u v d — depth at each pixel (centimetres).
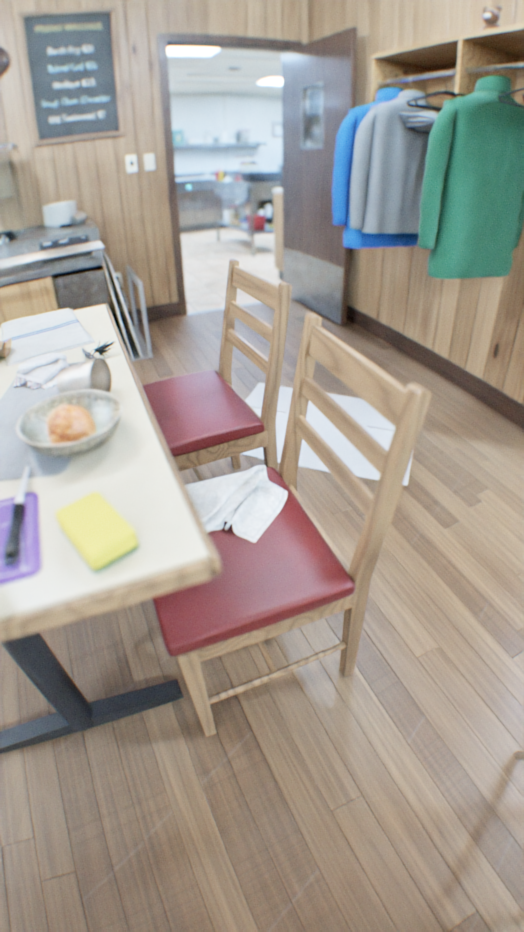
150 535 58.2
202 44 252.2
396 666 118.5
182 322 346.0
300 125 293.0
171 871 76.1
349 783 92.7
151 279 333.4
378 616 132.7
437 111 178.9
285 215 352.5
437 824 83.1
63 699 89.6
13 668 115.1
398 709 107.9
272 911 70.0
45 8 202.5
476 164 146.9
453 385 256.1
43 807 84.8
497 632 125.0
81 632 127.2
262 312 361.1
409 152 186.0
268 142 753.6
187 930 66.4
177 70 459.6
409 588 141.0
